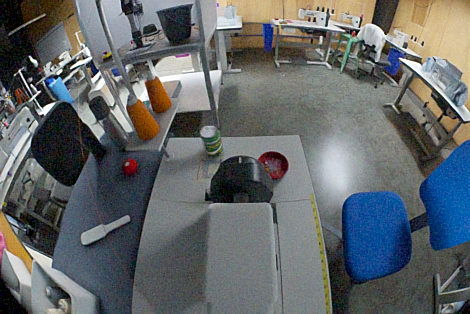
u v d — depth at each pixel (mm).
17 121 490
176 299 236
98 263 266
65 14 2135
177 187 480
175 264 309
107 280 235
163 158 548
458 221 207
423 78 1110
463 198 230
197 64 2551
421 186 507
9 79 1514
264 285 141
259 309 117
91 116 1985
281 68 2688
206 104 1641
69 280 159
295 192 460
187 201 448
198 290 263
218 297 129
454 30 937
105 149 602
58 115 517
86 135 480
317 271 286
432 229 343
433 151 1249
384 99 2043
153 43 1171
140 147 340
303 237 360
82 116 2005
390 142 1449
